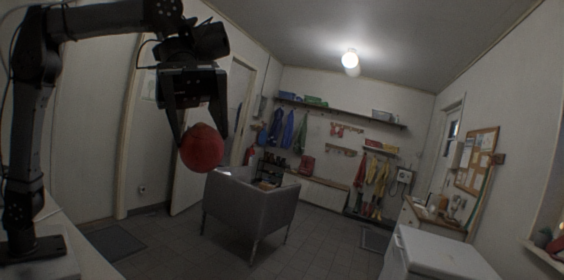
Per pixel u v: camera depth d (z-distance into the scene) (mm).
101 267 397
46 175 644
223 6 2439
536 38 901
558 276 517
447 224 1528
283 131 4538
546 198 730
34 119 280
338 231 3239
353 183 4136
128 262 1538
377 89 3991
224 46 396
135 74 1861
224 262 1945
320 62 3935
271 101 4593
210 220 2671
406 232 1245
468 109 2010
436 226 1545
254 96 3952
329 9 2048
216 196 2102
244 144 4084
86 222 1798
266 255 2232
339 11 2036
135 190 2205
